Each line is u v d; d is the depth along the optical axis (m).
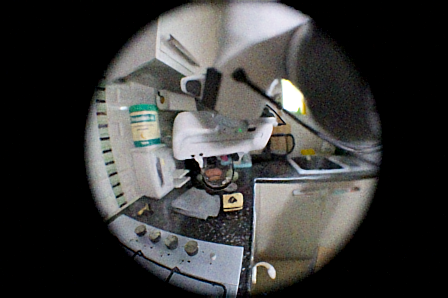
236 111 0.142
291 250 0.782
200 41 0.555
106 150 0.370
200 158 0.227
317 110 0.061
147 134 0.463
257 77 0.115
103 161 0.357
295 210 0.707
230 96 0.130
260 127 0.215
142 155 0.461
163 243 0.276
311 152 1.053
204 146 0.197
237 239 0.306
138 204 0.455
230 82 0.121
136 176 0.512
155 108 0.489
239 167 0.897
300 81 0.060
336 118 0.053
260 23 0.080
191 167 0.804
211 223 0.372
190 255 0.238
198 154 0.205
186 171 0.689
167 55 0.329
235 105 0.136
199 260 0.237
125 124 0.458
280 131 1.136
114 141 0.406
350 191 0.584
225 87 0.126
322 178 0.616
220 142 0.204
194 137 0.178
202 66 0.600
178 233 0.324
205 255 0.252
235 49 0.102
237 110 0.141
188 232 0.331
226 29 0.093
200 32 0.544
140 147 0.456
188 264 0.224
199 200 0.479
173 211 0.429
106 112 0.364
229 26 0.090
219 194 0.550
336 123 0.056
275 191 0.707
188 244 0.257
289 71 0.103
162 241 0.283
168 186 0.560
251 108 0.142
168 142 0.579
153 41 0.273
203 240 0.304
